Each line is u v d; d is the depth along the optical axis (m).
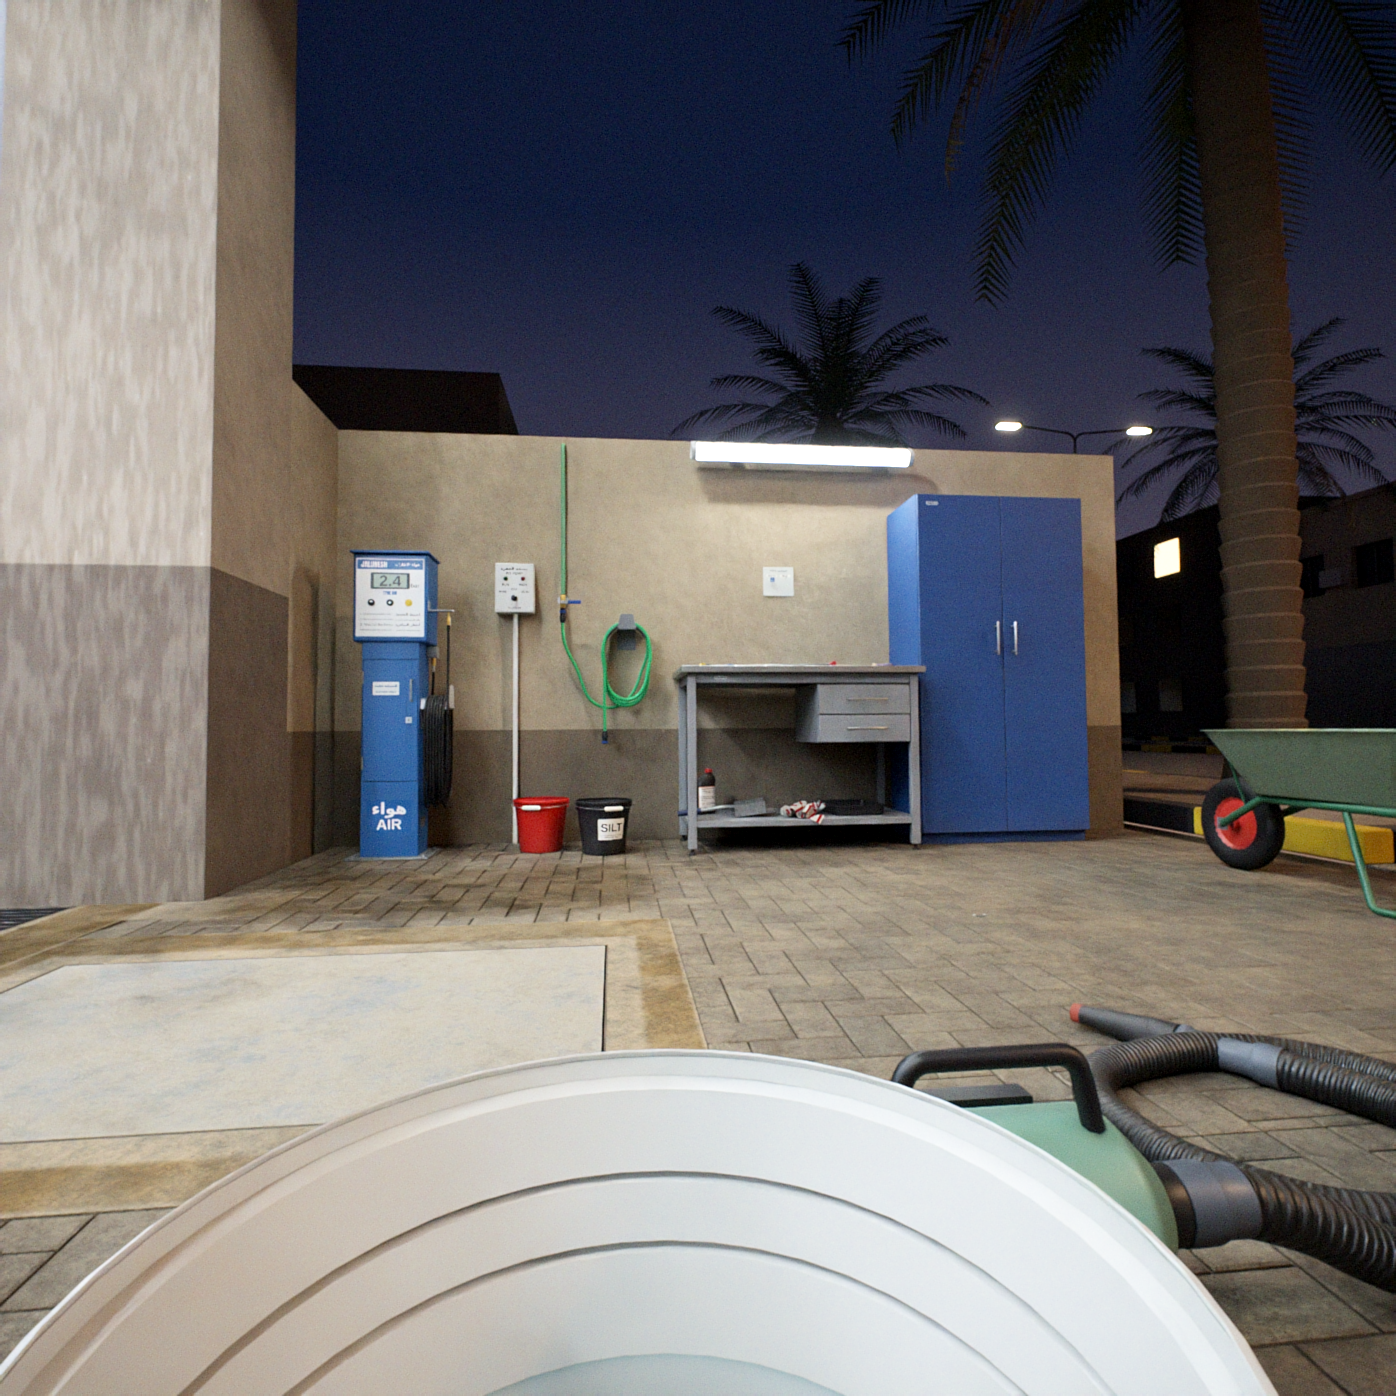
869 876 3.182
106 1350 0.217
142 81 2.902
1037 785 4.069
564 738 4.265
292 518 3.595
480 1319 0.336
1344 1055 1.292
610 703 4.300
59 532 2.806
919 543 4.052
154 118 2.902
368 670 3.732
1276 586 4.904
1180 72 6.715
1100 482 4.679
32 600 2.786
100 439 2.834
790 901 2.737
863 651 4.472
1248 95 5.109
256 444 3.233
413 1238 0.322
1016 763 4.061
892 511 4.527
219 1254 0.259
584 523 4.326
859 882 3.061
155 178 2.893
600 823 3.734
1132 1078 1.296
